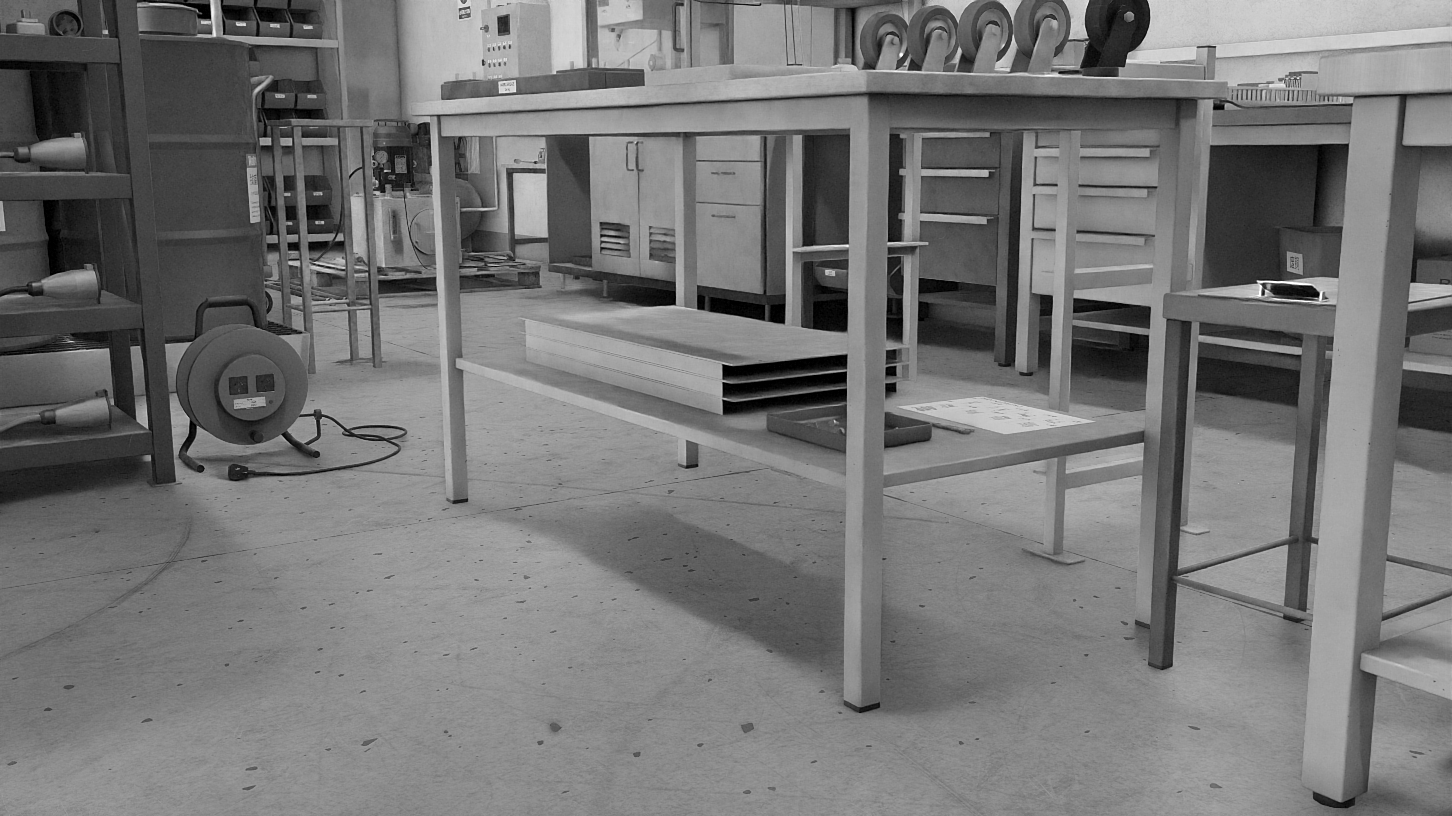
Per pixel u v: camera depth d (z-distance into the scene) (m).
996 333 4.640
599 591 2.311
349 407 3.962
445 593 2.305
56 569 2.452
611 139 6.400
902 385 2.487
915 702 1.846
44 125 4.620
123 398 3.324
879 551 1.786
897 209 5.859
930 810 1.547
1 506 2.884
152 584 2.363
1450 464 3.206
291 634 2.116
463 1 9.492
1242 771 1.644
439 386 4.304
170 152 4.142
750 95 1.817
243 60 4.332
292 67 10.148
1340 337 1.478
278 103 9.661
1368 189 1.435
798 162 3.000
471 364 2.768
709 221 5.801
